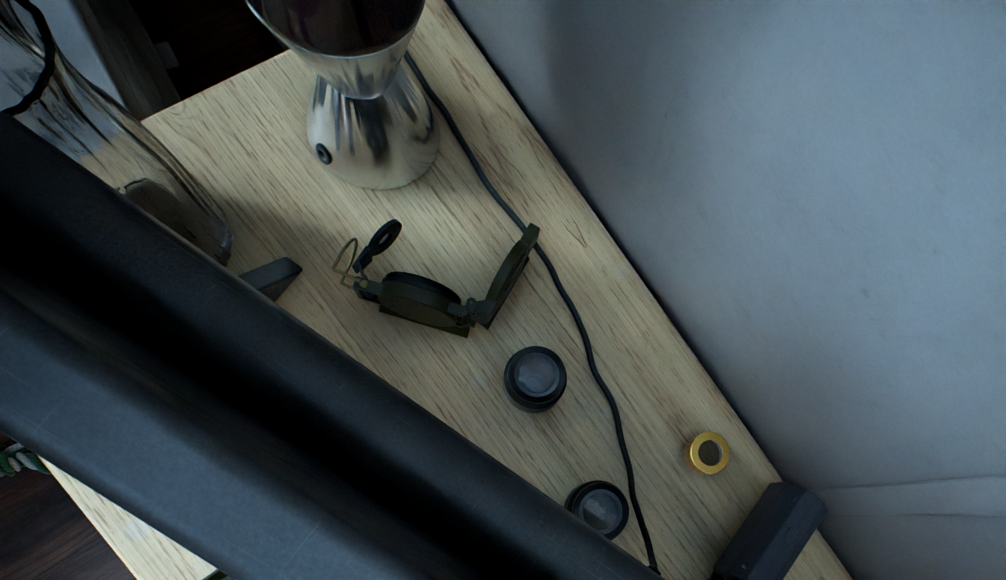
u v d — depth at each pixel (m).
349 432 0.226
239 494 0.126
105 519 0.446
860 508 0.501
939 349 0.336
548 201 0.544
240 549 0.125
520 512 0.238
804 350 0.437
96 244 0.211
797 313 0.418
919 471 0.415
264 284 0.458
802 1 0.277
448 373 0.511
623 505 0.478
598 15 0.397
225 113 0.488
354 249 0.477
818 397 0.459
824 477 0.525
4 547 1.084
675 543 0.544
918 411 0.380
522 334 0.528
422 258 0.514
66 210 0.211
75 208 0.212
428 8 0.534
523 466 0.519
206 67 1.228
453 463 0.234
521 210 0.537
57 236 0.210
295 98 0.502
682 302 0.540
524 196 0.539
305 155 0.500
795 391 0.480
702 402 0.561
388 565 0.132
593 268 0.548
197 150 0.481
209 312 0.218
